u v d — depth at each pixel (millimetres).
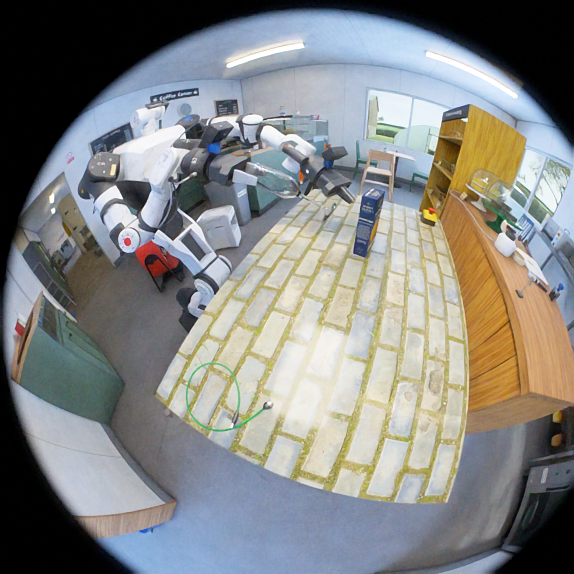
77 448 285
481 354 474
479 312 542
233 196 1776
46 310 411
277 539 573
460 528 444
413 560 372
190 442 891
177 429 926
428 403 349
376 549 499
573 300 695
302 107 2515
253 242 1941
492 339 433
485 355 450
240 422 338
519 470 545
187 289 1110
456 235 830
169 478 717
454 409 333
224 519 620
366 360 412
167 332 1333
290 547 539
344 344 434
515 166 457
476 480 651
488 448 766
